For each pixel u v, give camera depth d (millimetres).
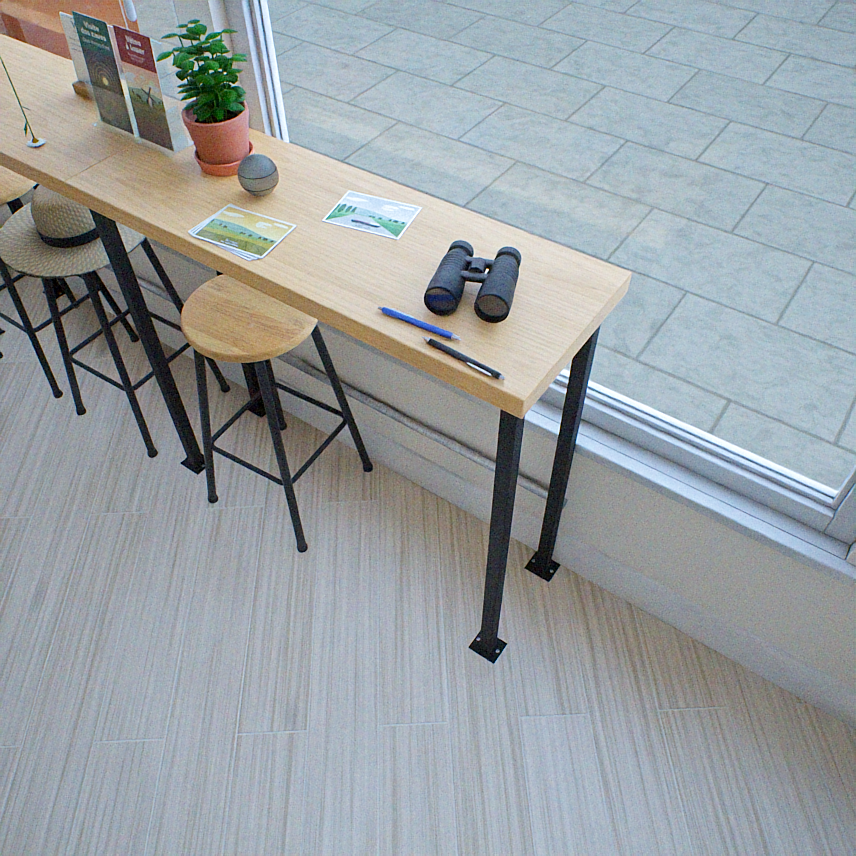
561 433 1518
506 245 1293
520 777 1589
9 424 2252
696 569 1636
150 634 1809
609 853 1494
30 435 2222
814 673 1607
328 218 1350
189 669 1751
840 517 1362
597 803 1554
